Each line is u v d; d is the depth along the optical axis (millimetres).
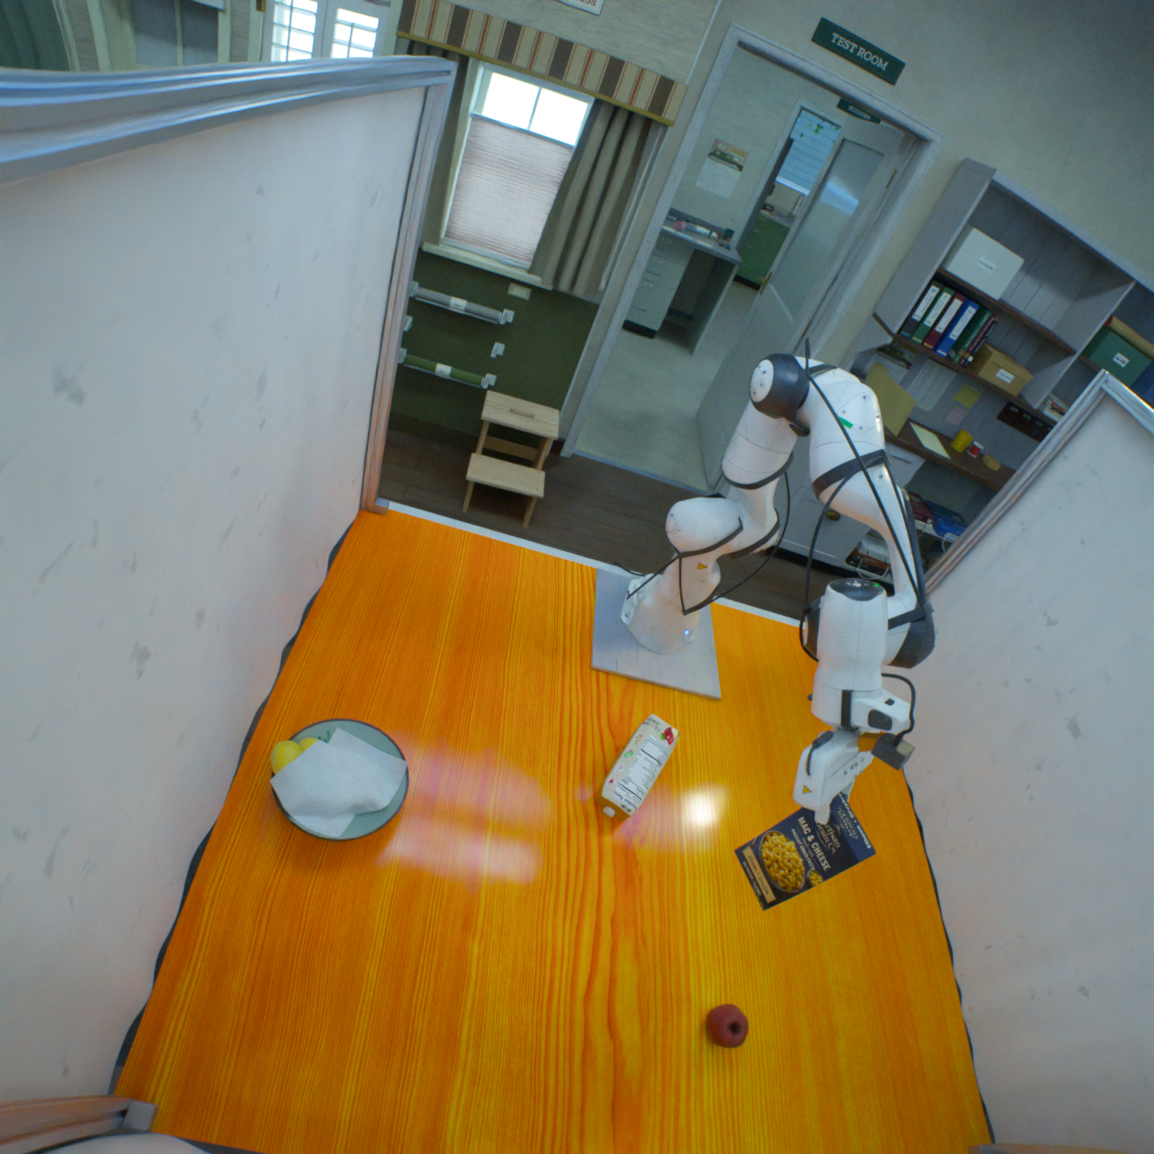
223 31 1764
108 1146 466
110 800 518
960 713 1298
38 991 429
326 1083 687
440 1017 792
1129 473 1000
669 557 3015
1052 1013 852
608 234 2246
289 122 484
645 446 3675
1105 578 1012
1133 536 966
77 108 223
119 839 547
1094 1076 754
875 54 1903
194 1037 667
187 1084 629
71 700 426
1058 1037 827
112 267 330
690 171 4500
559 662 1305
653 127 2020
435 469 2888
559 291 2490
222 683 784
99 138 242
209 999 705
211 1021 688
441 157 2055
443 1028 783
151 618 532
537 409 2769
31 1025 427
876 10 1805
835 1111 839
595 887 1000
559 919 945
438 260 2410
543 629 1352
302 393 793
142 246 352
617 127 1908
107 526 424
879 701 744
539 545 1537
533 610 1380
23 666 352
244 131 422
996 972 988
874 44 1885
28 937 398
